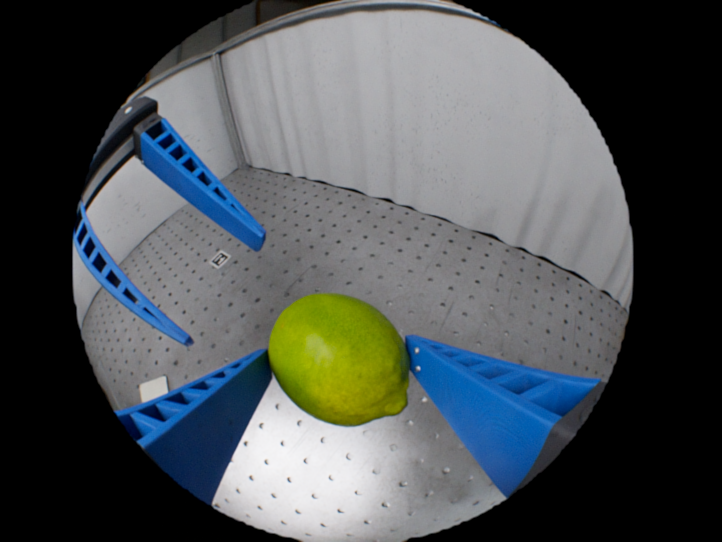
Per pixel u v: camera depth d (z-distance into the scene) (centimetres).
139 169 68.3
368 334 9.2
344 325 9.3
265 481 30.0
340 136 73.2
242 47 62.0
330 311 9.9
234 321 53.3
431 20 33.3
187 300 58.2
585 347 38.4
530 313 47.8
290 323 9.9
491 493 23.3
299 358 8.9
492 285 54.3
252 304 56.3
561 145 37.3
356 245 66.7
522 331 45.3
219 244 72.4
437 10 29.7
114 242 67.5
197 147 87.7
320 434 36.6
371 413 8.7
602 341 37.3
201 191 10.0
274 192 89.6
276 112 79.4
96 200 52.3
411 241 66.2
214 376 7.0
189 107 74.5
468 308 51.0
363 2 33.3
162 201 83.5
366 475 31.1
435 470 30.2
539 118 36.8
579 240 47.0
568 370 36.5
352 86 58.5
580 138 32.0
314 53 54.8
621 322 37.0
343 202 80.7
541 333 44.0
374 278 58.9
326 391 8.3
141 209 76.3
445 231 67.9
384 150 68.8
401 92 52.7
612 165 26.2
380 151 69.3
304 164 89.6
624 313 38.2
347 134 71.8
